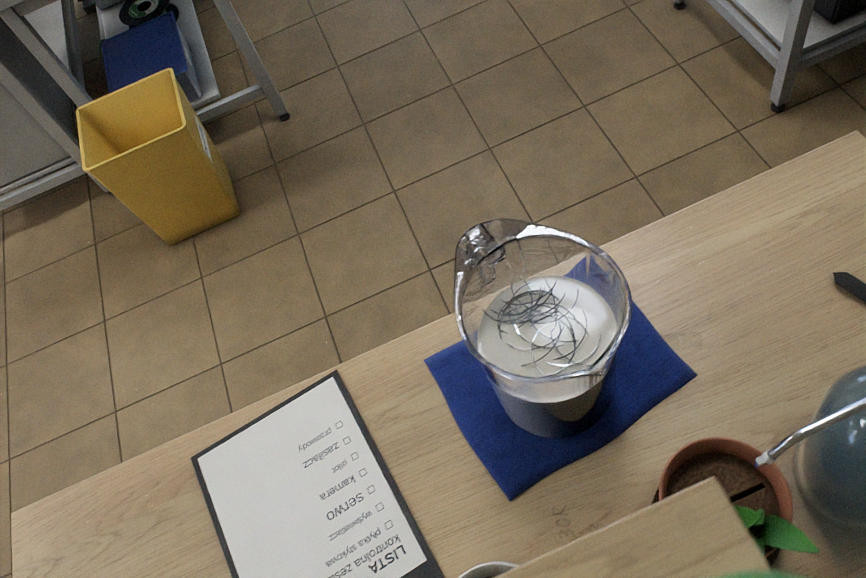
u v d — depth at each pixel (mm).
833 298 915
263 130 2576
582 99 2332
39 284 2419
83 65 3002
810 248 956
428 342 1005
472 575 734
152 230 2436
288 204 2370
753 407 867
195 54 2576
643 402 897
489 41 2562
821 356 881
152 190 2165
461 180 2266
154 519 956
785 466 826
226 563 905
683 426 873
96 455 2036
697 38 2362
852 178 996
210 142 2351
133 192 2144
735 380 888
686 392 893
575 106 2323
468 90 2460
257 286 2222
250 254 2293
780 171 1026
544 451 891
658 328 944
